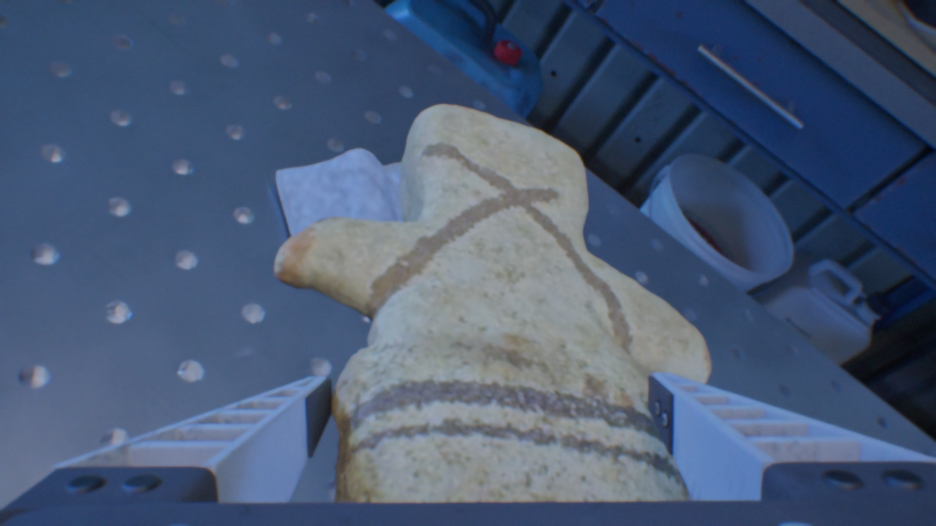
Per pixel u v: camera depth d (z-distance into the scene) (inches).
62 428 13.54
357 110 22.39
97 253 15.86
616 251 24.07
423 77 24.89
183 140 18.71
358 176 18.58
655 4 34.73
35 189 16.08
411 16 54.66
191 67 20.33
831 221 60.45
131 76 19.17
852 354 54.92
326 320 17.48
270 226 18.36
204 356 15.58
